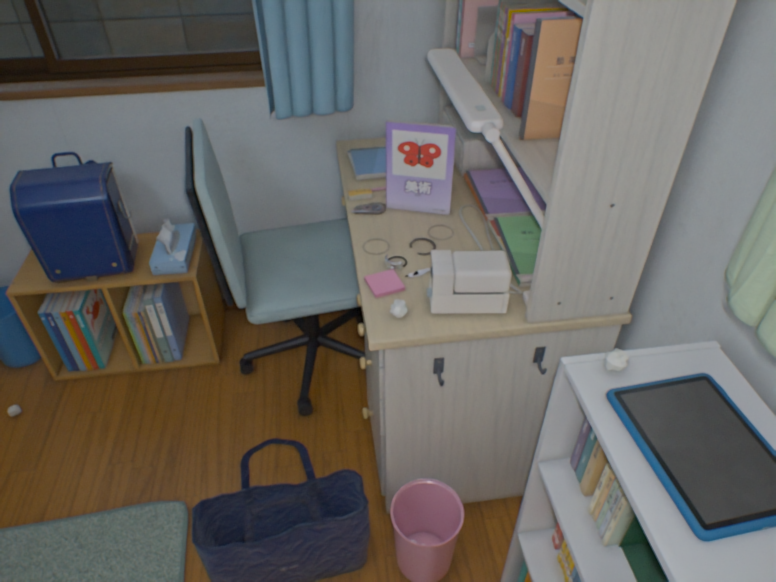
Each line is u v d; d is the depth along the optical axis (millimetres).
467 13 1670
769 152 901
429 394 1402
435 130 1486
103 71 1844
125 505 1753
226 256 1589
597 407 922
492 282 1253
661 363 994
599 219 1135
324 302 1776
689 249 1120
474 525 1701
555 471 1162
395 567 1608
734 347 1021
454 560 1623
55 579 1578
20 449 1907
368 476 1826
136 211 2085
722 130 1000
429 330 1275
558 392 1042
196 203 1488
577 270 1213
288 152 2024
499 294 1278
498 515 1725
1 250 2108
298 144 2011
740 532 753
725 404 909
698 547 747
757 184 932
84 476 1829
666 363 994
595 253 1190
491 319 1302
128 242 1918
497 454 1609
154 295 2007
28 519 1719
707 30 924
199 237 2100
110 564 1609
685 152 1105
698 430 871
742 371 1007
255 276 1851
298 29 1632
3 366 2190
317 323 2092
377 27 1803
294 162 2051
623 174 1076
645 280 1285
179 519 1706
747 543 751
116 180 1879
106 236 1809
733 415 893
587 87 957
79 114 1842
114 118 1866
